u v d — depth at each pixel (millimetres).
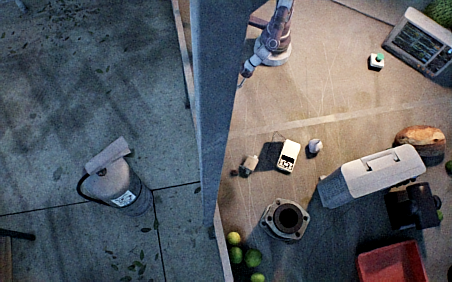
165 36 2242
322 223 1075
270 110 1239
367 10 1524
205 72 195
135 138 1911
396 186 1055
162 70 2120
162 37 2236
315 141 1143
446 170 1190
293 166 1135
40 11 2289
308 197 1109
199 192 1807
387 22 1477
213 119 264
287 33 1212
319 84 1307
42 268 1568
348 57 1381
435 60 1259
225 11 148
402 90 1332
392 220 1072
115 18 2289
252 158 1123
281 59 1287
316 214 1087
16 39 2167
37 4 2321
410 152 951
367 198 1121
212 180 464
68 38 2191
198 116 271
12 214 1669
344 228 1072
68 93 2006
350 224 1079
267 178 1128
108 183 1173
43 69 2071
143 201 1565
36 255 1592
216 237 979
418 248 995
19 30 2204
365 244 1053
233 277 986
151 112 1988
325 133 1216
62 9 2304
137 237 1681
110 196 1190
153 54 2170
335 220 1082
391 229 1079
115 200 1266
